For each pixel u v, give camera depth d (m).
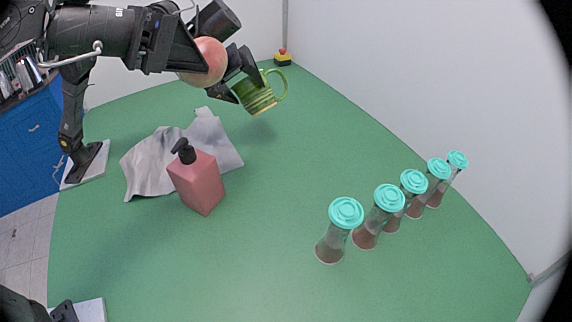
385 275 0.392
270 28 1.064
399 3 0.493
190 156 0.416
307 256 0.431
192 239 0.456
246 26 1.007
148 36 0.211
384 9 0.548
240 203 0.524
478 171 0.451
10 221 1.147
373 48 0.654
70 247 0.413
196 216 0.498
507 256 0.368
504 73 0.315
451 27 0.393
